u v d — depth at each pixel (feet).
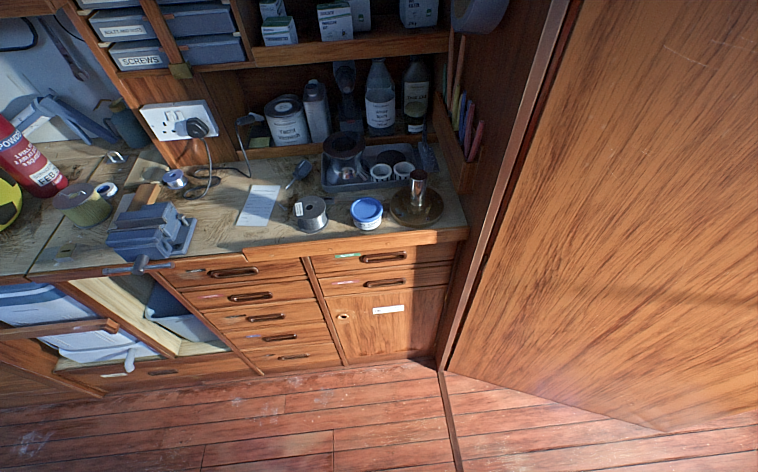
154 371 4.281
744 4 1.124
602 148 1.639
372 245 2.527
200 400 4.618
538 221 2.115
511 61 1.592
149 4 2.076
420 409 4.444
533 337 3.269
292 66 3.250
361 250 2.563
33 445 4.355
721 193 1.640
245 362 4.348
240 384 4.729
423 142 3.007
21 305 2.906
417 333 4.150
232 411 4.516
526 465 4.023
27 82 3.010
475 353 3.961
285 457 4.172
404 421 4.367
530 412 4.373
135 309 3.451
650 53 1.298
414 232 2.474
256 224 2.643
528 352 3.547
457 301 3.156
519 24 1.482
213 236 2.591
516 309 2.972
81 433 4.421
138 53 2.342
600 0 1.221
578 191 1.864
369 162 3.056
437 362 4.702
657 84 1.370
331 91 3.456
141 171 3.054
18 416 4.580
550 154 1.742
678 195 1.712
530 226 2.167
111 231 2.226
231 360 4.248
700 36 1.218
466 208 2.565
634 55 1.318
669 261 2.059
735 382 2.863
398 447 4.187
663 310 2.421
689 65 1.292
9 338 3.093
